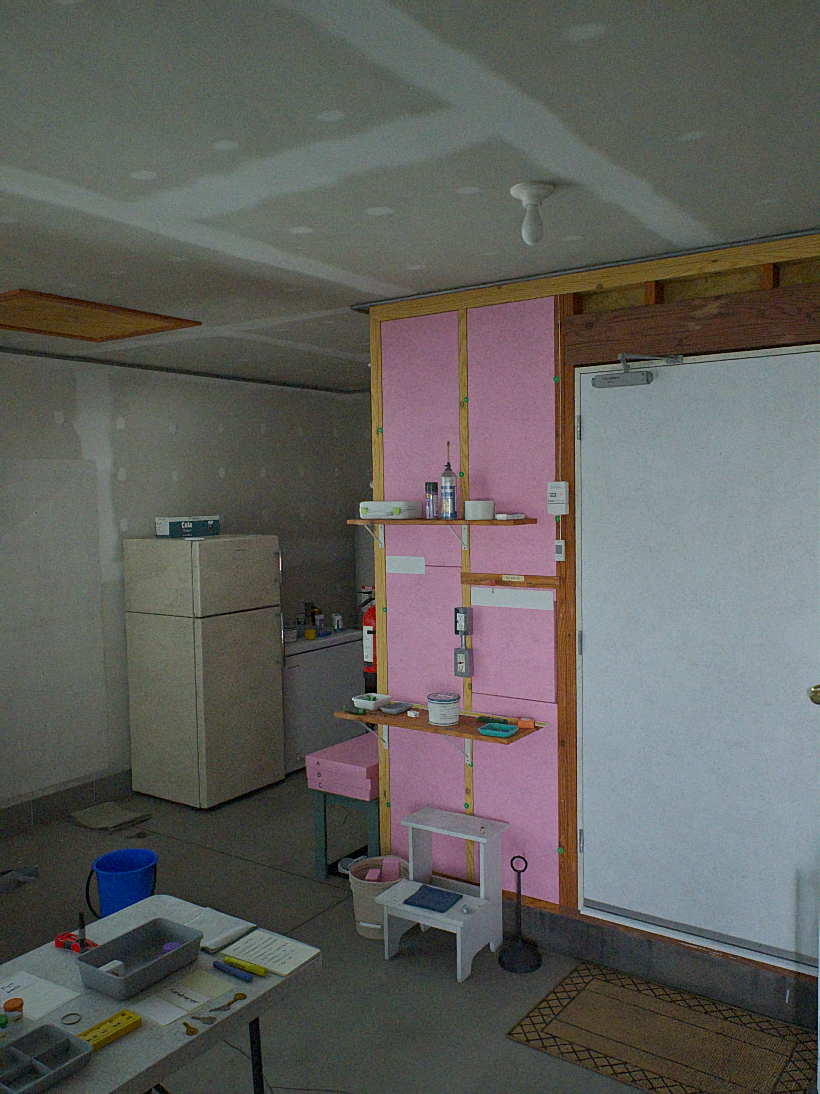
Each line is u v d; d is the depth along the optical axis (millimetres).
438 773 3924
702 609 3231
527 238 2466
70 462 5282
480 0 1519
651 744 3370
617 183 2443
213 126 2019
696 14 1576
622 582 3394
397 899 3588
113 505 5537
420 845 3802
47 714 5198
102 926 2354
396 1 1517
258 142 2116
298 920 3967
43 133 2042
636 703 3393
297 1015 3246
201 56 1696
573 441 3471
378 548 4030
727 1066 2910
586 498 3455
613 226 2846
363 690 6579
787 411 3028
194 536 5651
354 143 2131
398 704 3907
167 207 2580
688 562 3248
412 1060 2978
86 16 1548
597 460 3420
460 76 1795
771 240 2962
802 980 3114
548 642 3586
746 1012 3204
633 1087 2826
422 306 3819
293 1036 3121
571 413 3468
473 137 2107
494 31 1622
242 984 2064
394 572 3989
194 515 6058
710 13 1574
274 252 3081
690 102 1937
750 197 2583
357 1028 3161
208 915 2377
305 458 6936
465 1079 2878
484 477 3703
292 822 5148
